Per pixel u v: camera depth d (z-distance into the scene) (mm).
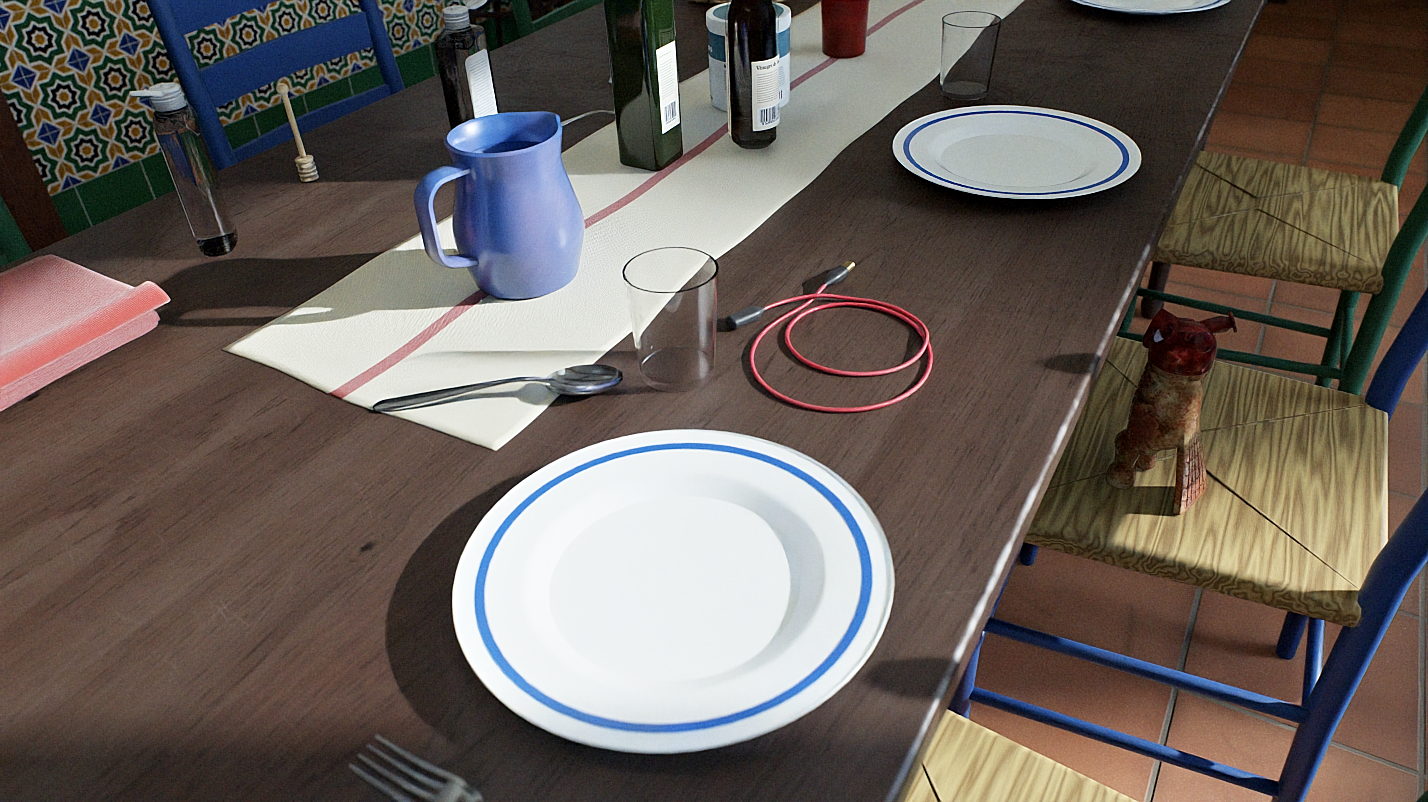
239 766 524
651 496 674
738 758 516
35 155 2650
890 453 711
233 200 1116
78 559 657
